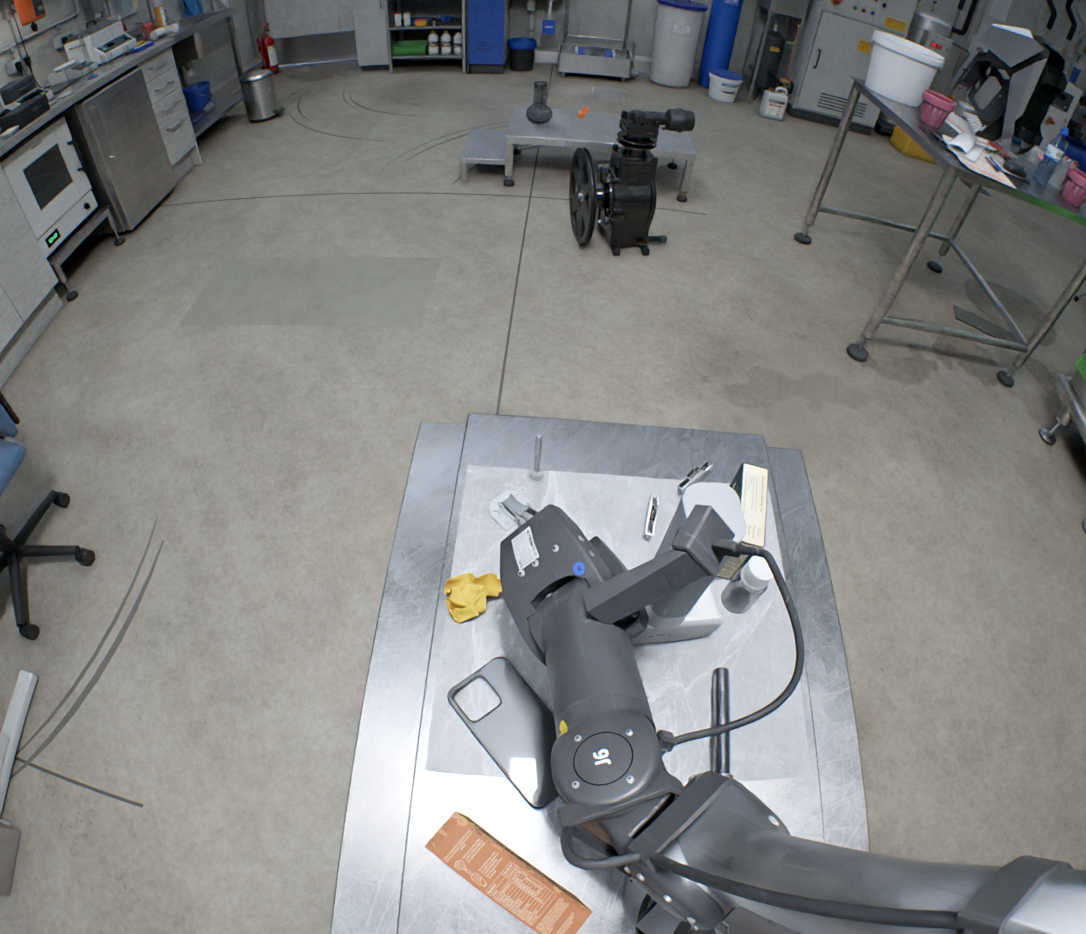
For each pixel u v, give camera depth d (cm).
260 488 169.6
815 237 283.8
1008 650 147.7
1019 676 142.3
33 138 176.2
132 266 242.4
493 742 52.6
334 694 134.8
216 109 337.0
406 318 219.8
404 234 257.4
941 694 140.0
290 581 152.2
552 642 40.8
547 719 54.3
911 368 223.8
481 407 193.9
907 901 13.1
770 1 350.1
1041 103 145.9
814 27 350.1
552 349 212.9
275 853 109.8
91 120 201.6
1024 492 186.8
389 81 410.3
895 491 183.0
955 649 148.3
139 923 92.8
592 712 33.7
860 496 180.8
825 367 218.4
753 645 60.8
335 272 237.5
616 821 28.5
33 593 139.9
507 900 34.8
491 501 70.1
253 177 297.9
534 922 33.9
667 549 47.5
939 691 140.5
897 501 180.5
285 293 227.9
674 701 56.9
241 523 161.8
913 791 123.7
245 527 161.1
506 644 59.8
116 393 190.6
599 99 393.2
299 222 263.9
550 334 217.9
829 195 321.5
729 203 297.1
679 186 304.6
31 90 178.5
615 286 239.3
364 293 228.8
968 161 153.3
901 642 149.8
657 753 30.0
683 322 227.7
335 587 152.3
